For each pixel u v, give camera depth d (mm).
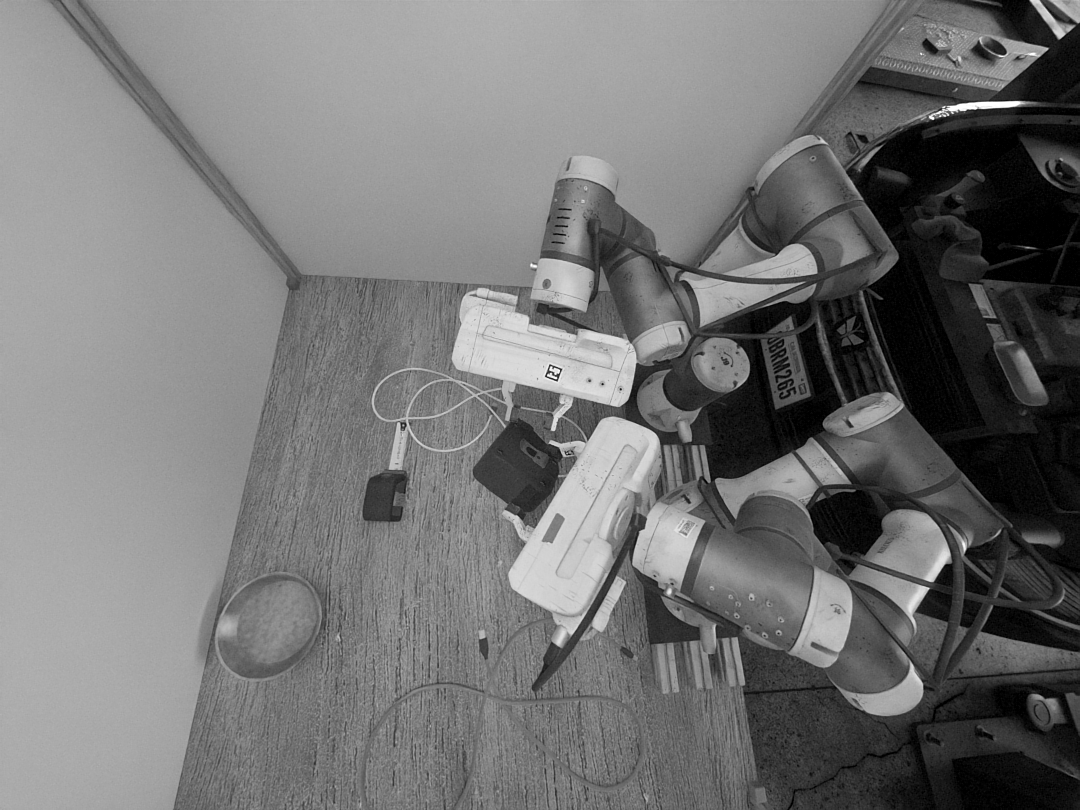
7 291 317
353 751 530
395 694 558
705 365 537
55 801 354
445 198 593
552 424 402
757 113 481
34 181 334
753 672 1311
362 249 697
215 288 552
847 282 358
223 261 568
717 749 591
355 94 445
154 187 452
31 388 334
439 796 527
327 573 597
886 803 1234
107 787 402
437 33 392
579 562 302
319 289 757
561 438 723
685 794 566
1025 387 844
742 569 251
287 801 503
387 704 553
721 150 529
